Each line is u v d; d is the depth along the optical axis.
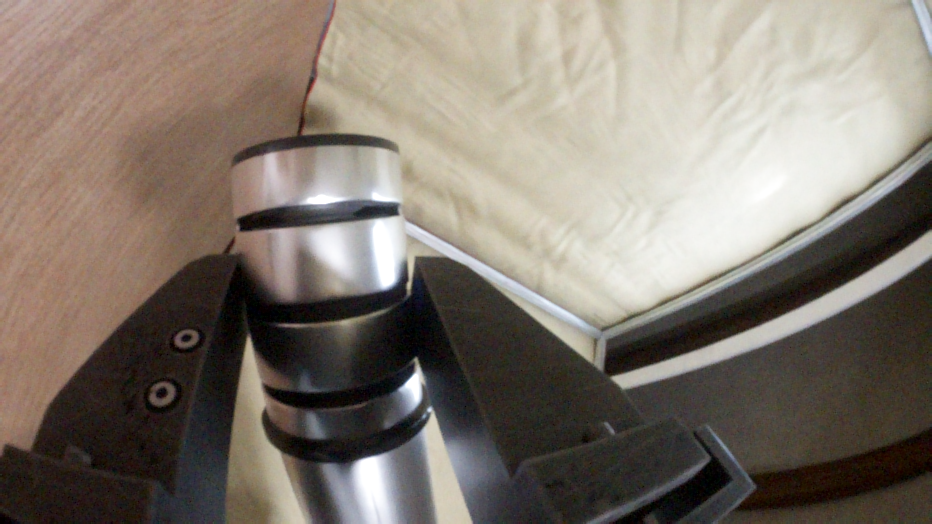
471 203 0.727
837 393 0.625
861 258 0.639
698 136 0.462
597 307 0.895
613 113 0.483
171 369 0.053
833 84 0.280
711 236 0.594
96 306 0.262
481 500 0.060
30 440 0.151
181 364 0.055
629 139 0.508
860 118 0.283
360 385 0.086
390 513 0.092
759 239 0.551
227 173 0.474
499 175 0.664
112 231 0.254
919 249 0.223
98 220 0.225
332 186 0.080
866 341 0.585
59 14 0.083
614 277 0.780
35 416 0.164
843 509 0.401
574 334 0.945
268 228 0.084
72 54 0.113
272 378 0.085
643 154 0.519
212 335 0.065
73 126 0.148
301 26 0.417
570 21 0.402
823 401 0.664
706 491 0.054
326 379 0.083
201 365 0.056
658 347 1.396
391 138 0.654
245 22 0.293
